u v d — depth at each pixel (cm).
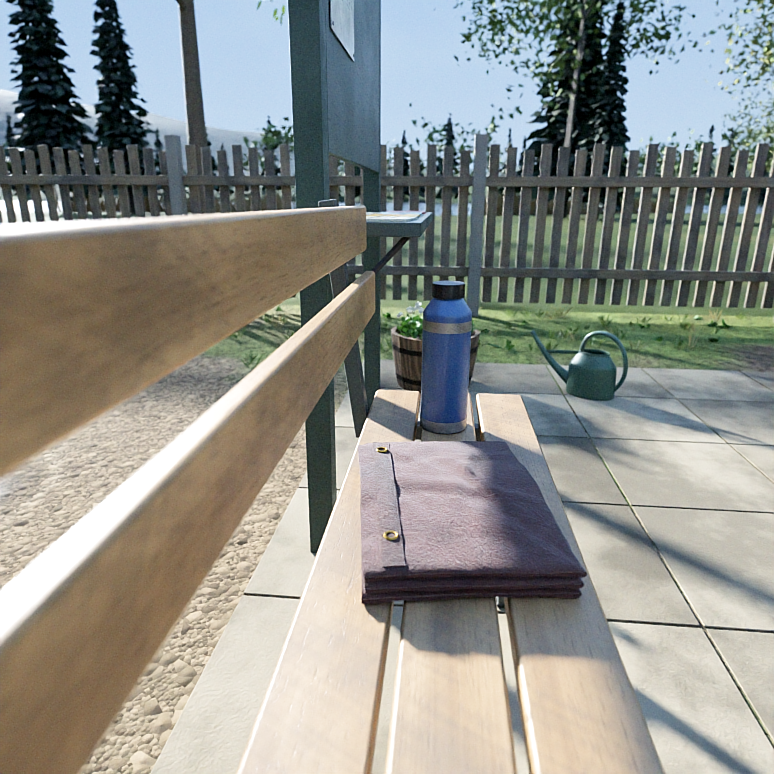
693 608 124.8
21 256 21.6
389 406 115.5
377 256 218.2
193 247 36.3
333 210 81.6
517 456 93.3
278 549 144.5
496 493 71.5
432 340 97.6
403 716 46.3
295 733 44.7
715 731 95.6
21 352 21.7
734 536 151.4
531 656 52.4
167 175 431.3
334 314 75.4
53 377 23.6
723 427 224.4
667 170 400.3
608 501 168.6
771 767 89.6
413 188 420.5
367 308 107.8
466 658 52.1
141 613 27.9
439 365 98.1
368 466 79.1
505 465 79.8
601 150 400.5
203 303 38.1
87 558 23.8
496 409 114.2
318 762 42.4
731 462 194.3
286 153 421.8
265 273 51.1
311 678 49.9
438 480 74.4
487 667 51.2
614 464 192.3
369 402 236.6
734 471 187.8
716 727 96.4
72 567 23.0
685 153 395.9
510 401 118.8
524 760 90.5
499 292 437.2
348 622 56.5
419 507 69.1
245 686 103.9
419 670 50.8
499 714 46.5
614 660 52.0
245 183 427.3
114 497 28.2
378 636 54.7
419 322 276.5
